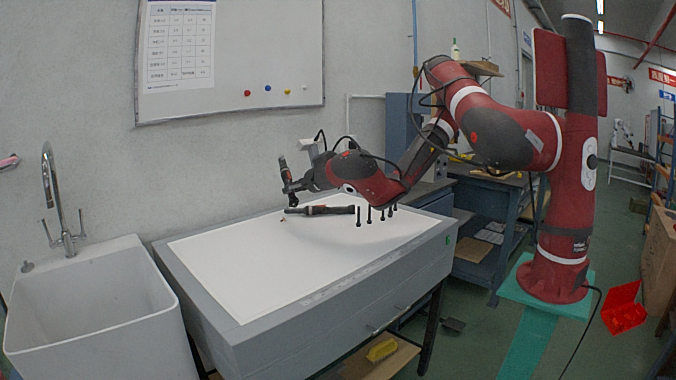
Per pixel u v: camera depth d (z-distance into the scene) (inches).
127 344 19.39
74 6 22.67
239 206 47.69
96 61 27.93
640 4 99.22
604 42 206.20
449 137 37.53
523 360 25.73
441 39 79.63
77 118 27.94
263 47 44.09
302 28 48.03
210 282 29.32
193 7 34.76
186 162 40.34
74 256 27.64
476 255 83.41
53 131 25.66
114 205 33.76
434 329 49.46
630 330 47.30
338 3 52.62
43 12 19.16
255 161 48.21
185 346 23.85
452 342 61.93
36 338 19.21
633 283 54.65
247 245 37.64
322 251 36.41
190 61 36.86
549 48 19.48
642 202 120.28
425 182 67.84
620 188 174.26
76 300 26.50
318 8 49.19
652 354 34.72
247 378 22.62
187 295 27.13
